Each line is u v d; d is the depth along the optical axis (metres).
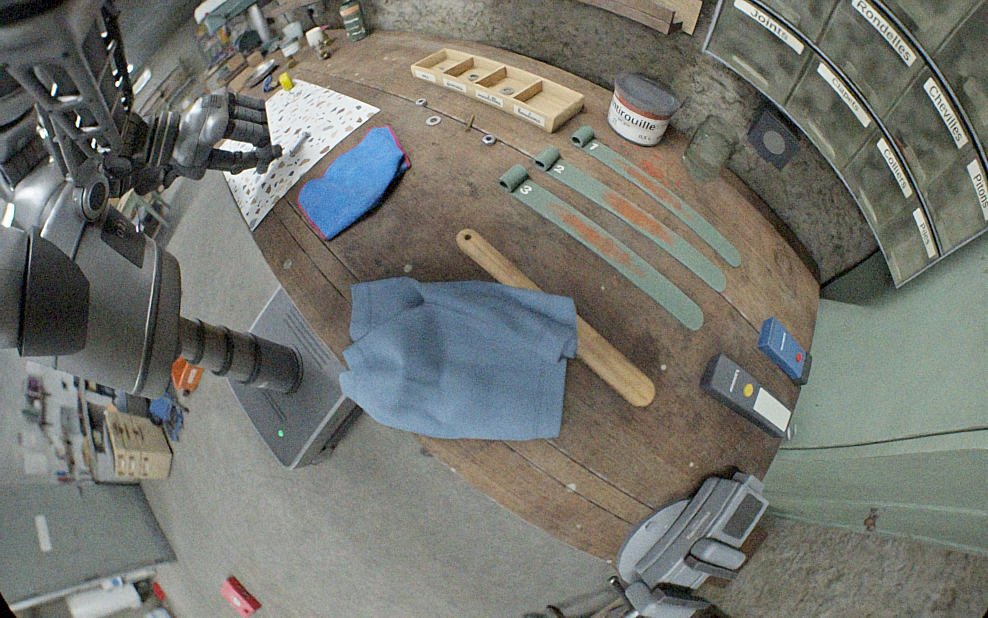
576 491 0.279
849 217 0.230
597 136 0.437
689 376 0.315
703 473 0.272
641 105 0.352
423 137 0.440
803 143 0.246
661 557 0.194
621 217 0.381
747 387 0.272
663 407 0.305
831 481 0.160
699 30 0.251
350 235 0.384
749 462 0.266
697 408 0.302
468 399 0.304
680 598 0.120
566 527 0.263
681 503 0.250
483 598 0.818
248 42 0.843
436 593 0.824
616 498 0.273
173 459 0.884
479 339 0.328
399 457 1.068
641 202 0.394
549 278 0.359
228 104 0.237
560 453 0.295
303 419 0.848
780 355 0.289
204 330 0.491
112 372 0.124
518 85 0.477
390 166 0.390
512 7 0.426
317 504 0.966
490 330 0.324
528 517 0.270
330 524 0.934
